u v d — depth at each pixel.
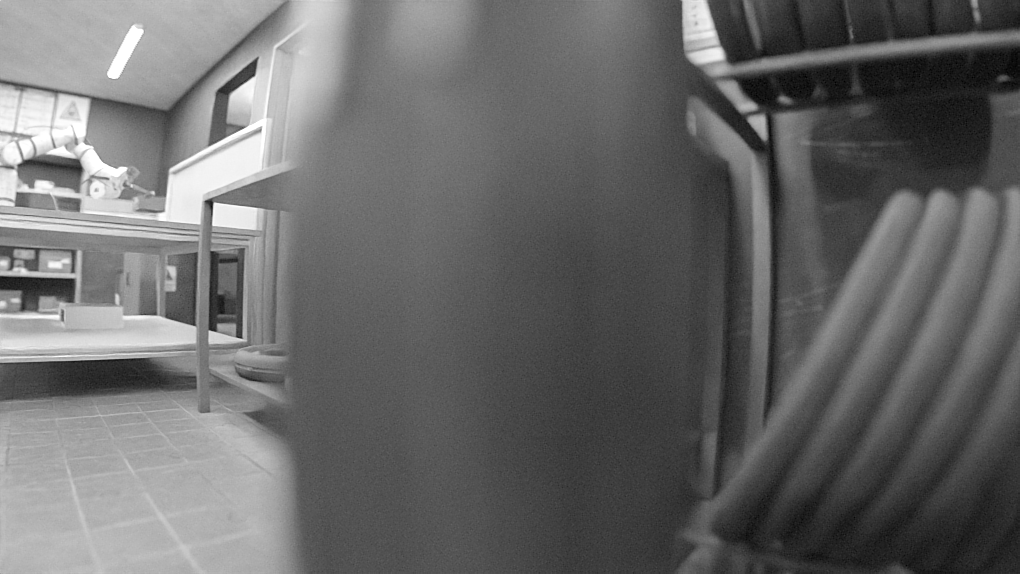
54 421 1.349
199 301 1.752
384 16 0.177
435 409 0.149
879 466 0.466
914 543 0.464
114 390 1.894
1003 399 0.389
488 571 0.134
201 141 3.845
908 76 0.683
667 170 0.150
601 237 0.133
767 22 0.714
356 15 0.190
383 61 0.175
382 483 0.165
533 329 0.130
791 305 1.128
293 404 0.204
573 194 0.132
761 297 1.129
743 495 0.583
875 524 0.485
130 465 1.132
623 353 0.133
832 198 1.075
